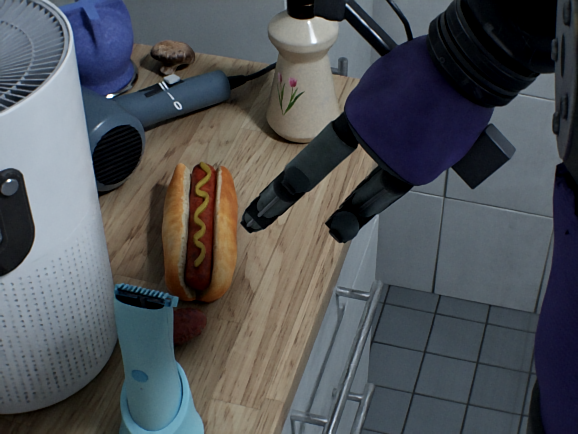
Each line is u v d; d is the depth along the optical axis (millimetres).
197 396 862
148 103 1070
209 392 865
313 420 969
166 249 937
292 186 594
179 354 894
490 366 1974
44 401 843
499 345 2010
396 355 1996
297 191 596
